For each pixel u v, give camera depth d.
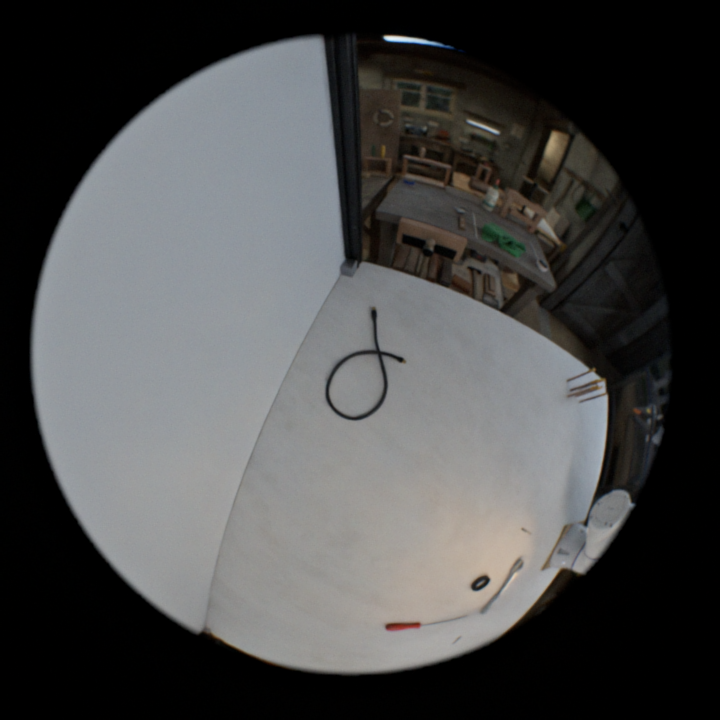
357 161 0.269
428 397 0.415
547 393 0.387
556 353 0.429
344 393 0.428
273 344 0.353
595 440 0.283
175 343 0.152
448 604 0.169
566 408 0.359
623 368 0.869
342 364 0.452
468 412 0.395
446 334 0.469
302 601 0.209
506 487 0.312
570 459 0.293
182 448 0.180
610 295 0.605
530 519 0.253
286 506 0.335
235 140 0.092
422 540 0.289
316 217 0.312
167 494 0.143
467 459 0.356
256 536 0.298
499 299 0.847
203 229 0.132
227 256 0.180
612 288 0.547
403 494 0.340
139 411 0.114
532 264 0.485
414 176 0.716
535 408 0.377
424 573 0.244
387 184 0.721
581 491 0.224
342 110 0.154
